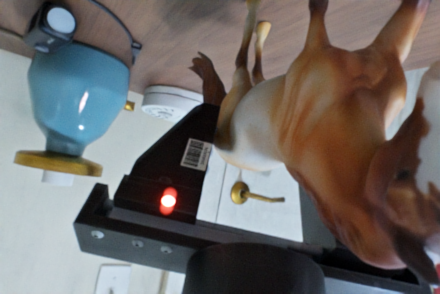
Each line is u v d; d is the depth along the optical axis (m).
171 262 0.122
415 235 0.064
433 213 0.061
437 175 0.063
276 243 0.122
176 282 0.677
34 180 0.534
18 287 0.520
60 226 0.558
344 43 0.254
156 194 0.118
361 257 0.080
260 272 0.095
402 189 0.064
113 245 0.118
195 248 0.111
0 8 0.308
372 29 0.226
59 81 0.346
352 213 0.086
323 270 0.116
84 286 0.582
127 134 0.629
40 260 0.539
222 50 0.313
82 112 0.364
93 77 0.360
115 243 0.116
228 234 0.120
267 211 0.863
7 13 0.317
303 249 0.128
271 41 0.274
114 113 0.404
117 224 0.111
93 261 0.591
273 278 0.094
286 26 0.245
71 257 0.569
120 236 0.111
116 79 0.385
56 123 0.360
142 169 0.134
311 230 0.146
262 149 0.159
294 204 0.938
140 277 0.646
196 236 0.116
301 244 0.129
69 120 0.361
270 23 0.245
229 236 0.120
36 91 0.355
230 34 0.276
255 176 0.831
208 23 0.263
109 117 0.398
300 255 0.103
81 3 0.268
